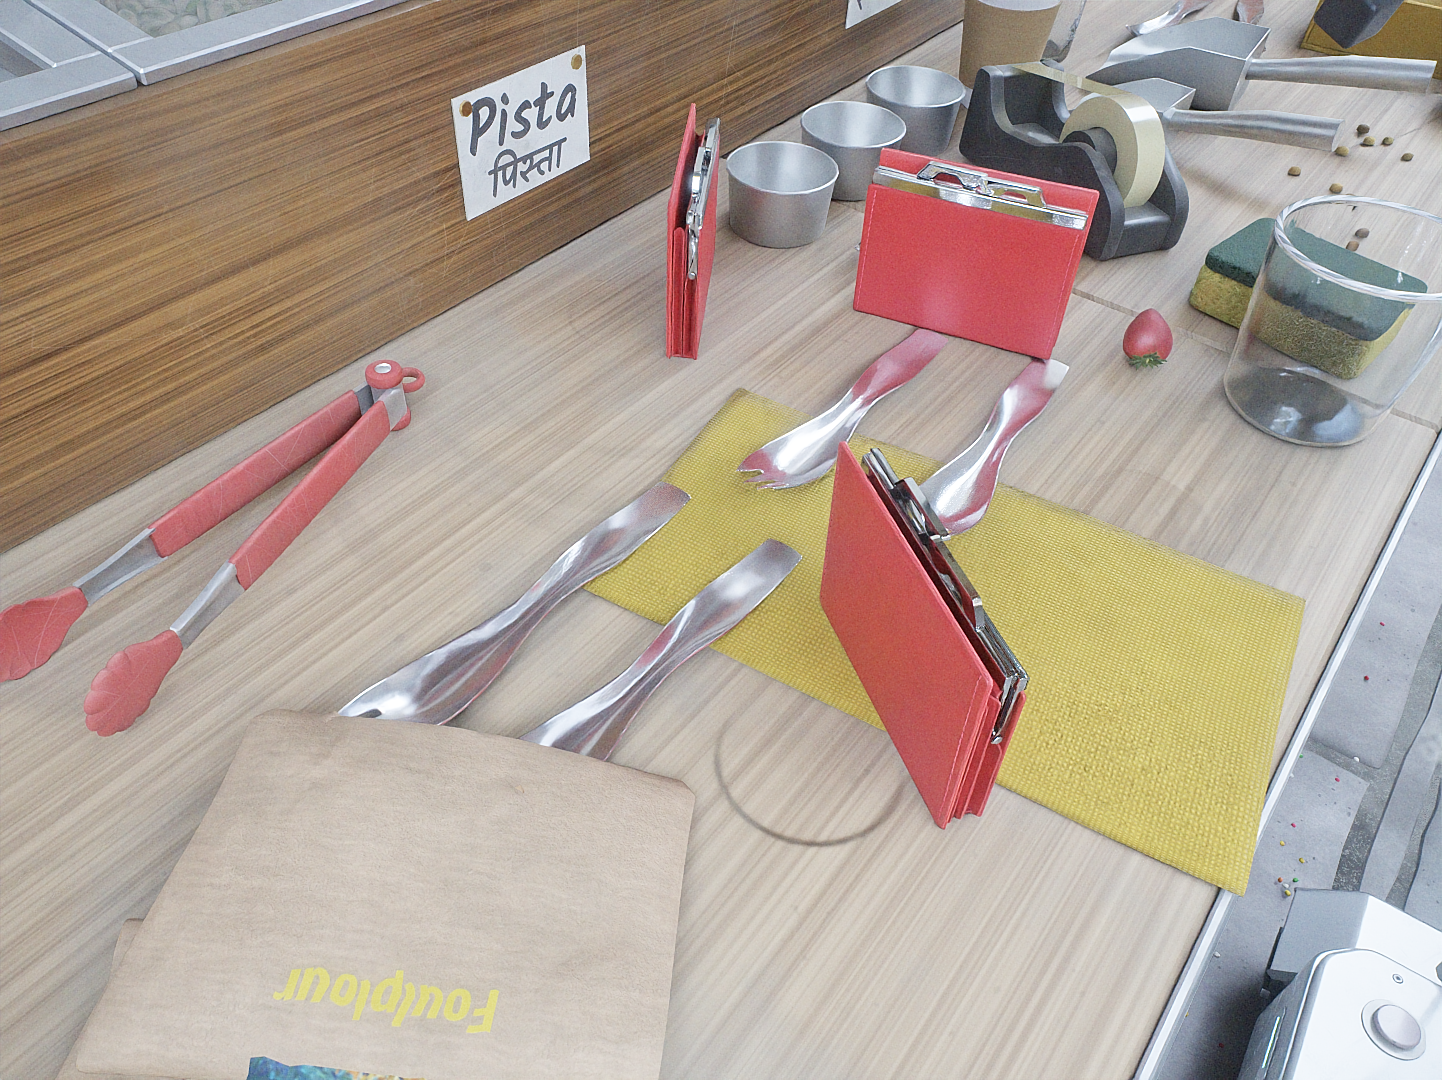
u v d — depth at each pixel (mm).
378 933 312
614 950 315
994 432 513
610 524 458
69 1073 301
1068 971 336
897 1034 320
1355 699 1445
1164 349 550
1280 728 405
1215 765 387
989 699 321
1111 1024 325
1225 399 547
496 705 397
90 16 412
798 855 359
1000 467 503
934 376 551
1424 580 1607
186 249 439
